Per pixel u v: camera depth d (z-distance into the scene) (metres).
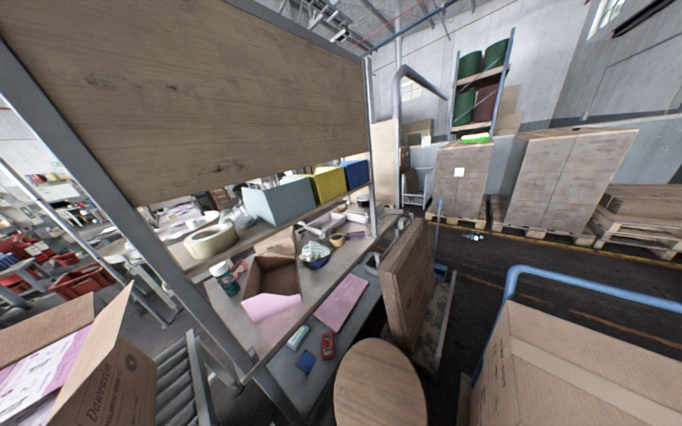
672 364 0.318
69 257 3.145
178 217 2.159
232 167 0.366
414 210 3.116
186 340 0.808
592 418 0.276
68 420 0.354
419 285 1.101
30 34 0.189
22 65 0.188
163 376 0.663
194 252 0.370
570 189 1.595
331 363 0.938
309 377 0.895
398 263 0.869
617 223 1.494
